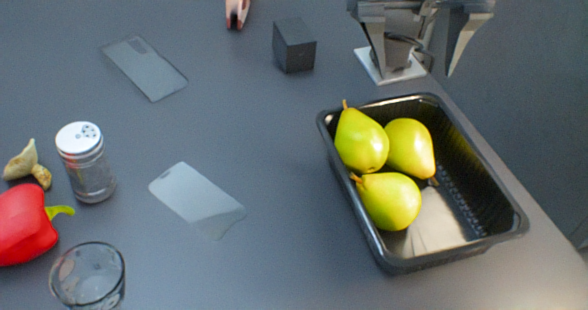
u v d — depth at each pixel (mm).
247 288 599
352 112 690
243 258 625
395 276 620
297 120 787
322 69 871
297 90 832
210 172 710
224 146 743
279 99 816
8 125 746
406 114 756
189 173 706
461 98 1736
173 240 636
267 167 722
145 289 591
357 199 611
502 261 643
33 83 807
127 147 731
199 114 783
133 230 642
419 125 698
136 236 636
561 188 1417
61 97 790
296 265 622
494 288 617
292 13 976
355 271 622
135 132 751
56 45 872
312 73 863
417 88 853
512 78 1494
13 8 935
